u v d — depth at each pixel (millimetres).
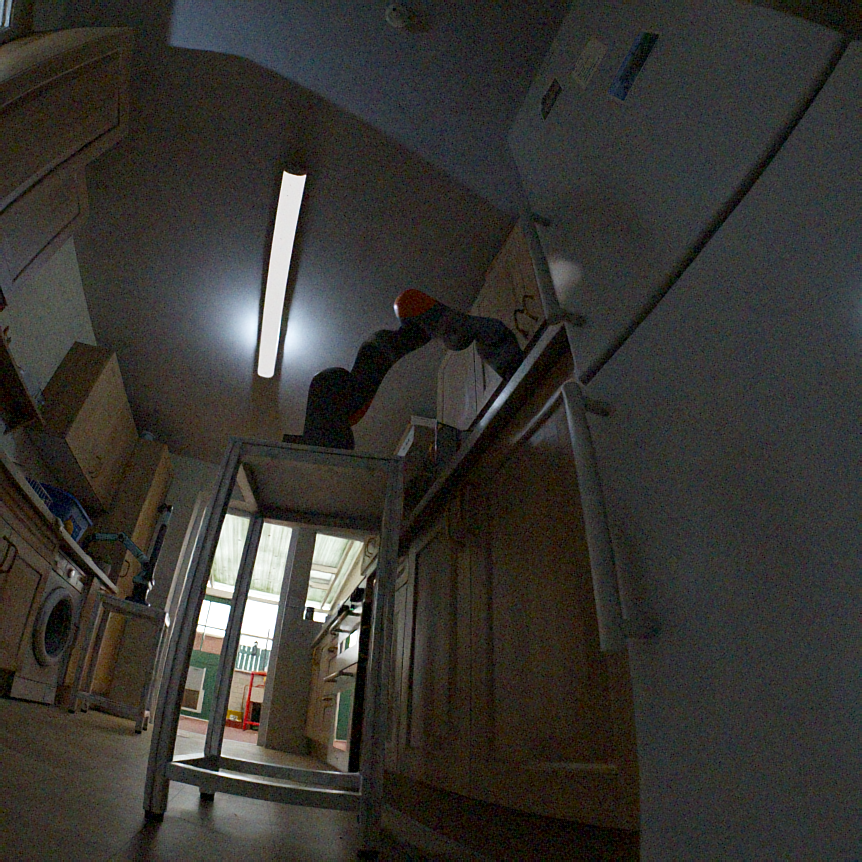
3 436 1942
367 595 1801
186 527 3678
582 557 602
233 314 2694
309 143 1870
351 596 1931
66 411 2287
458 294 2545
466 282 2477
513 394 890
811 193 284
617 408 515
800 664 223
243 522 5253
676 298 448
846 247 251
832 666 199
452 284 2492
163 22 1351
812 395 273
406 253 2344
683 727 295
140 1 1246
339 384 1473
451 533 1117
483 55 1545
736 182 375
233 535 5506
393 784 1179
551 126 912
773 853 156
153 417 3584
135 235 2219
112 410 2809
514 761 590
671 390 431
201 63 1532
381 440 3697
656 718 325
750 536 301
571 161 776
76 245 2237
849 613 202
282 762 2125
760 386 324
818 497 251
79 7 1180
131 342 2887
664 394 441
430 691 970
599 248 627
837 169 255
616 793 384
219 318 2719
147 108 1664
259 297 2590
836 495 238
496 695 707
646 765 311
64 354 2472
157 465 3370
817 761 174
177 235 2238
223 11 1358
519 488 834
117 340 2871
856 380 237
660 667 345
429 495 1255
